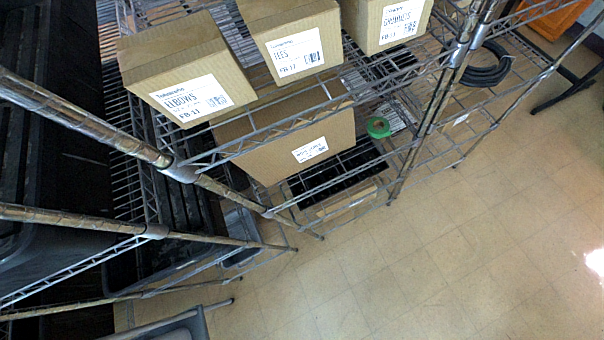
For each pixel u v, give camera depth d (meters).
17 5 0.726
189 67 0.253
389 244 1.376
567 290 1.244
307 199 0.937
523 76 1.876
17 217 0.265
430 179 1.538
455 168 1.564
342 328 1.211
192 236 0.532
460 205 1.457
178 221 0.823
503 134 1.659
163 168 0.288
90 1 0.696
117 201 0.771
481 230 1.390
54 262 0.359
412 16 0.334
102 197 0.423
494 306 1.226
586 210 1.415
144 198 0.450
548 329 1.176
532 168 1.542
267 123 0.442
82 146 0.432
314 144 0.530
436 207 1.458
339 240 1.397
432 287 1.274
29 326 1.042
